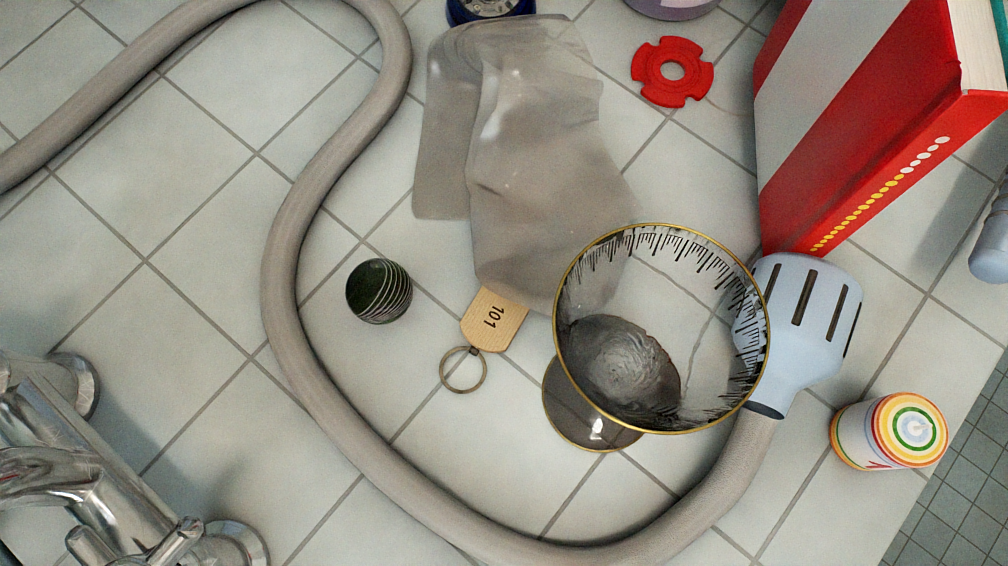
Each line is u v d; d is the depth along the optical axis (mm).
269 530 384
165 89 481
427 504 367
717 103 472
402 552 380
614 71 481
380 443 383
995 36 249
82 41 495
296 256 425
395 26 470
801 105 377
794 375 361
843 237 362
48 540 383
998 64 245
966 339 416
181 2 506
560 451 397
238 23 499
